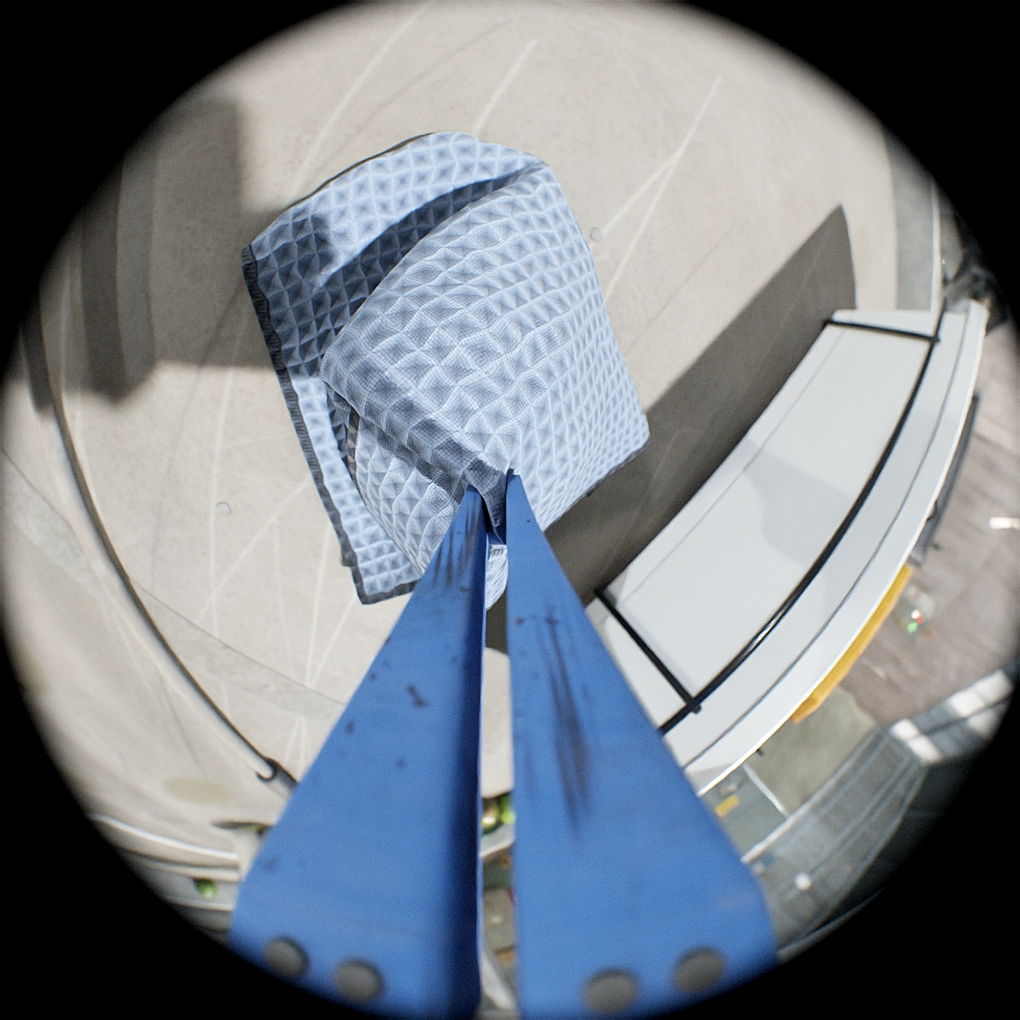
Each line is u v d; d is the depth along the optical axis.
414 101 0.082
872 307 0.291
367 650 0.206
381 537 0.165
